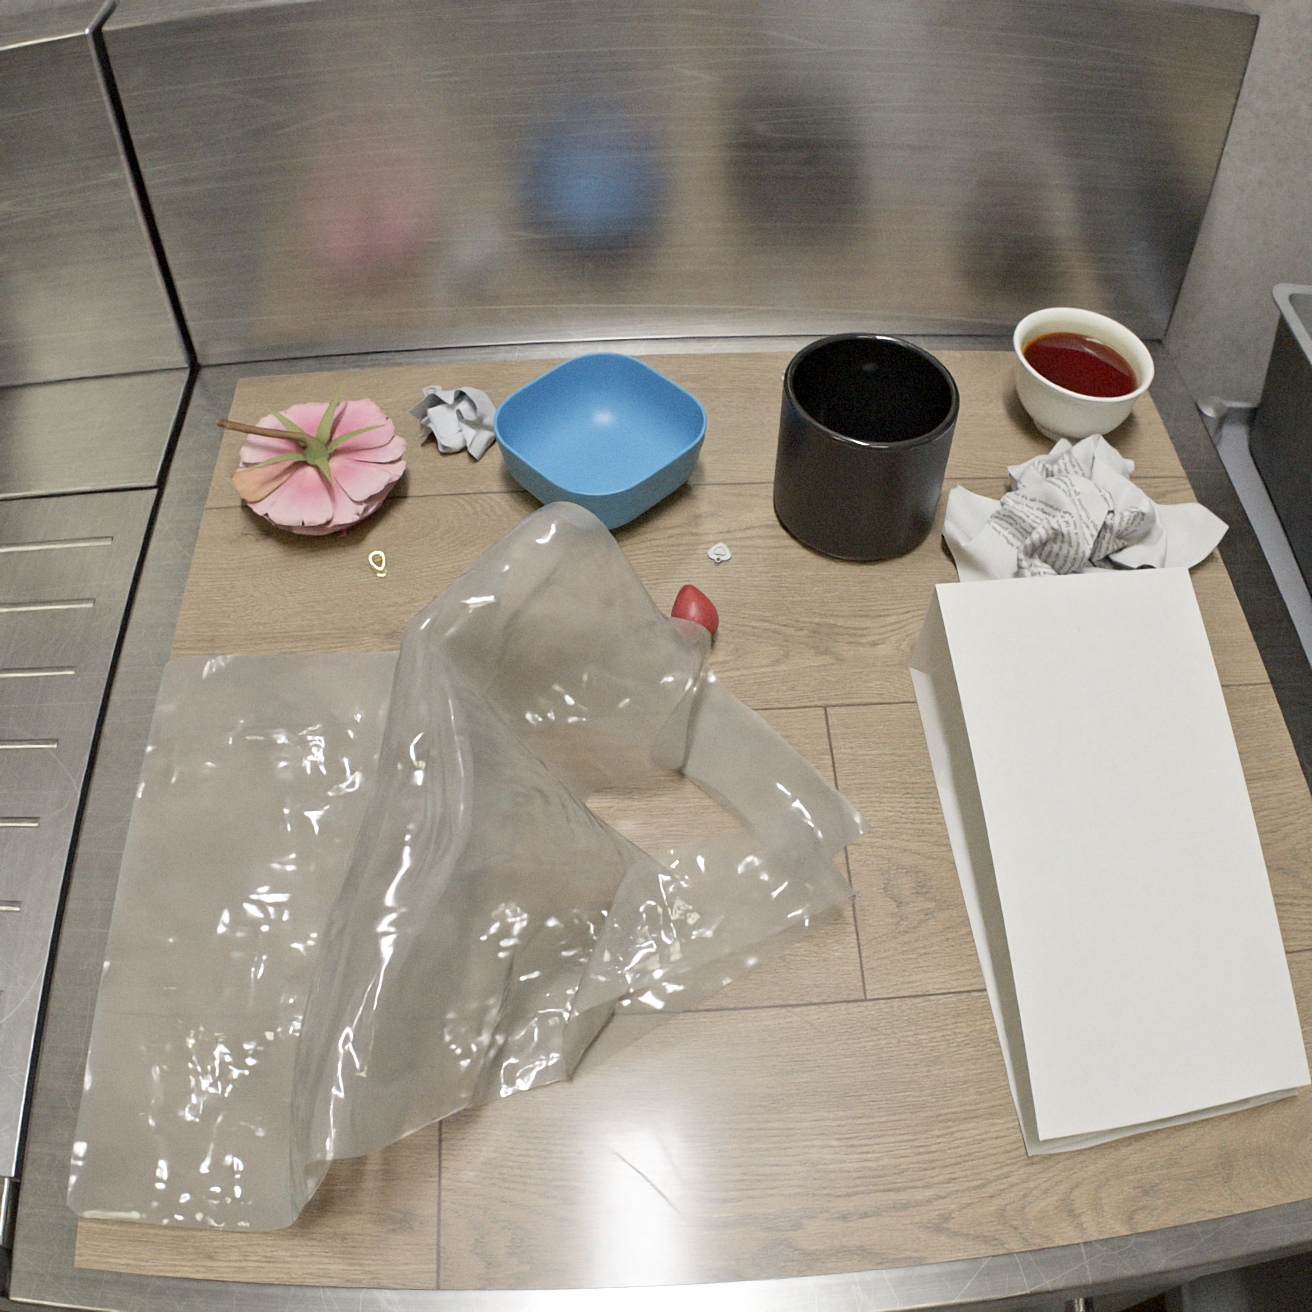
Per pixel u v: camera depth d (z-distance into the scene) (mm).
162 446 734
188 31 589
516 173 679
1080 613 556
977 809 556
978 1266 444
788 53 622
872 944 531
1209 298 815
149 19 582
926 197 697
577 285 745
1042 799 515
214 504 698
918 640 599
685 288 749
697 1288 444
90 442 739
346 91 629
